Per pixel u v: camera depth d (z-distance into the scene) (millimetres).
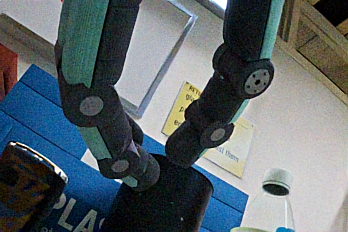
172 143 186
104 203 371
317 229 1004
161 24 1003
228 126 180
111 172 144
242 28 142
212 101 171
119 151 136
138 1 98
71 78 105
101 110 117
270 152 1030
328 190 1108
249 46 146
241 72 154
